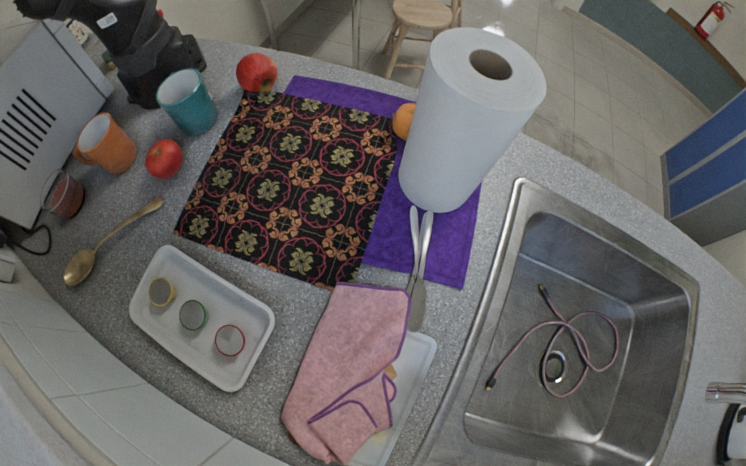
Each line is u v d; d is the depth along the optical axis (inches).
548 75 68.34
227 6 47.54
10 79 9.98
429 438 14.05
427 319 16.00
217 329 15.40
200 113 17.23
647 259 17.06
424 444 13.97
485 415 20.43
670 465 12.35
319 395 13.85
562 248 20.71
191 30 43.14
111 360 13.75
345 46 67.96
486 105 8.79
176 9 37.23
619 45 77.90
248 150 18.40
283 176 17.86
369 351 14.36
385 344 14.68
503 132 9.95
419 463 13.64
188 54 18.64
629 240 17.38
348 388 13.86
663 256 17.25
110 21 11.76
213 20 46.56
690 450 12.46
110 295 15.75
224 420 14.15
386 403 14.42
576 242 19.23
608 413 19.97
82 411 7.99
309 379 14.18
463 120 9.84
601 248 18.32
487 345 15.53
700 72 61.15
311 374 14.28
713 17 38.10
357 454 13.82
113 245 16.66
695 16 45.82
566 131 63.00
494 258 16.86
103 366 12.49
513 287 23.25
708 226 46.64
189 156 18.46
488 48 9.62
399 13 48.16
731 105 33.78
